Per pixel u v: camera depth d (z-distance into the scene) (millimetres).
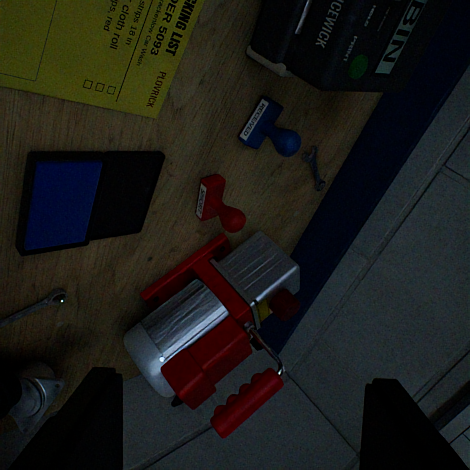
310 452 810
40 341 541
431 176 684
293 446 807
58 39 324
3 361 520
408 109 670
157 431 733
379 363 788
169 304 599
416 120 664
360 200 749
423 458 76
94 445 87
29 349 537
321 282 829
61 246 445
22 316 482
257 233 651
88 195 422
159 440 721
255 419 824
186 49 404
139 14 351
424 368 729
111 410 99
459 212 658
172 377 544
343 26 365
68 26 322
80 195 416
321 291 859
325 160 716
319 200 800
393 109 687
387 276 755
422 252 706
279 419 845
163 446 716
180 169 504
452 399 702
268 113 510
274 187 666
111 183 446
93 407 90
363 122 717
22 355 536
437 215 681
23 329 506
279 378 549
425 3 406
